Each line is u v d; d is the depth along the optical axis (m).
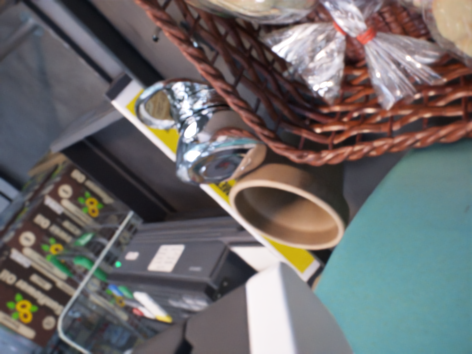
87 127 0.857
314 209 0.455
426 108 0.276
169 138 0.522
